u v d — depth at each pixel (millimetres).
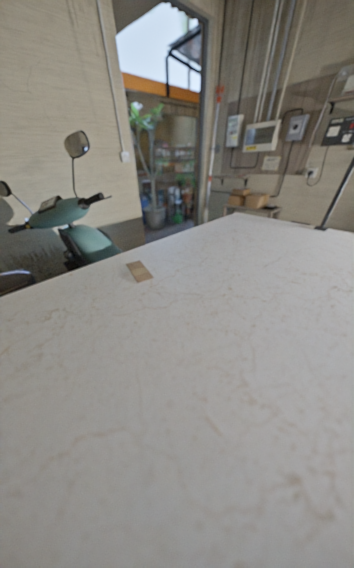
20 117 983
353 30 1074
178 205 4449
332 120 1216
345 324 446
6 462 264
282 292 560
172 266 728
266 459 255
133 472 250
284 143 1544
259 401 315
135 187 1616
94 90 1140
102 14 1017
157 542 203
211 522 213
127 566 192
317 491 229
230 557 194
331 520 210
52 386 353
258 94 1530
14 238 1197
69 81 1048
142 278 656
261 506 221
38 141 1072
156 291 593
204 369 367
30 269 1340
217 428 286
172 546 201
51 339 449
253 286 592
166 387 342
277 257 752
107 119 1254
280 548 197
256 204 1736
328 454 256
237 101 1663
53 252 1395
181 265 731
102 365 385
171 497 230
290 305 511
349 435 272
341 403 307
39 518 221
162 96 4363
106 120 1252
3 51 855
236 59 1542
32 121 1020
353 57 1115
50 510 226
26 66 920
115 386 347
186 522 214
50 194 1224
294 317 473
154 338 437
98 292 604
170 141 6436
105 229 1599
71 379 363
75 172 1264
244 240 920
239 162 1886
